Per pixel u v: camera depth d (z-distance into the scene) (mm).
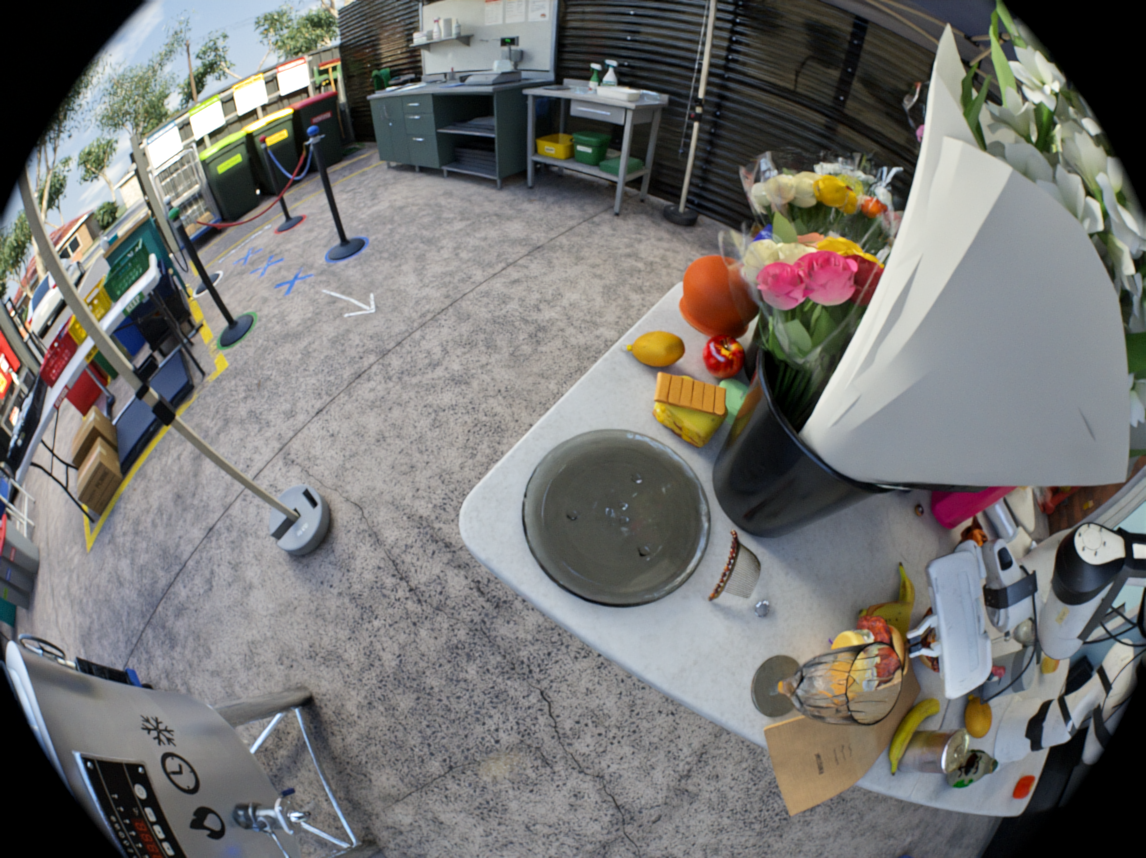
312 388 1502
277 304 1837
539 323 1766
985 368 89
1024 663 233
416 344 1661
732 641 422
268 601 1004
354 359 1601
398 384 1533
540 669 1011
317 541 1117
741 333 660
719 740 892
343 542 1162
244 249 2302
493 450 1394
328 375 1545
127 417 1262
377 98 2313
